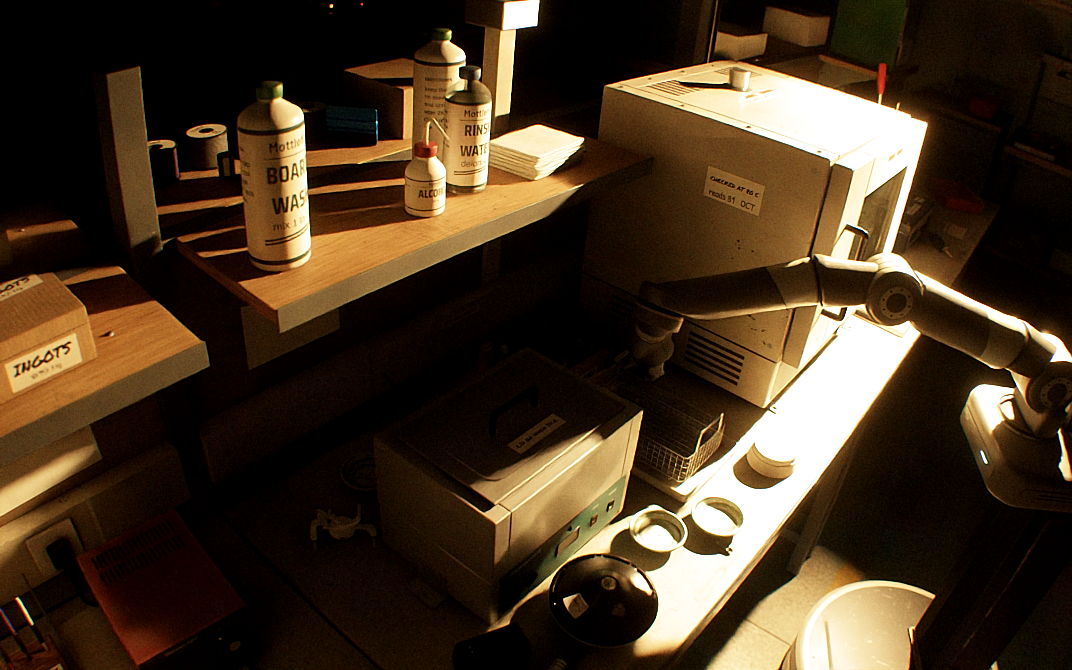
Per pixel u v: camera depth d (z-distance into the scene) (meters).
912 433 3.040
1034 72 4.155
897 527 2.567
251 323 1.224
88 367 0.762
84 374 0.751
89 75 3.206
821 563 2.408
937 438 3.023
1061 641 2.119
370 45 4.063
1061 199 4.338
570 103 6.501
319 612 1.075
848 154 1.344
